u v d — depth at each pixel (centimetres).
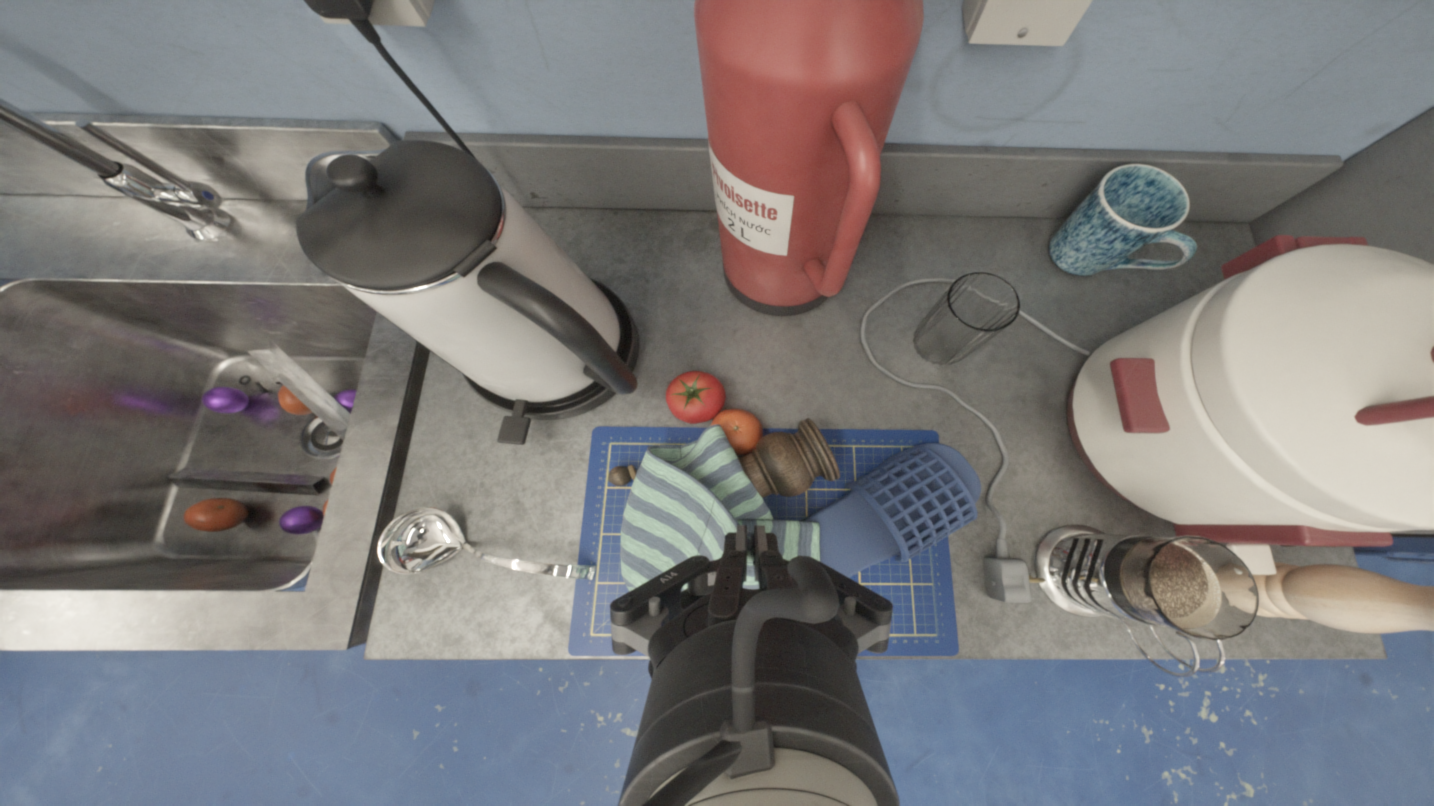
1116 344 42.0
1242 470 30.9
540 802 107.8
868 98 24.5
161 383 60.9
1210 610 33.1
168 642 39.4
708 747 10.6
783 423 46.0
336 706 111.9
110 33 35.2
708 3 22.7
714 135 29.4
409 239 25.2
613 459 44.3
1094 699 116.6
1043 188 48.6
